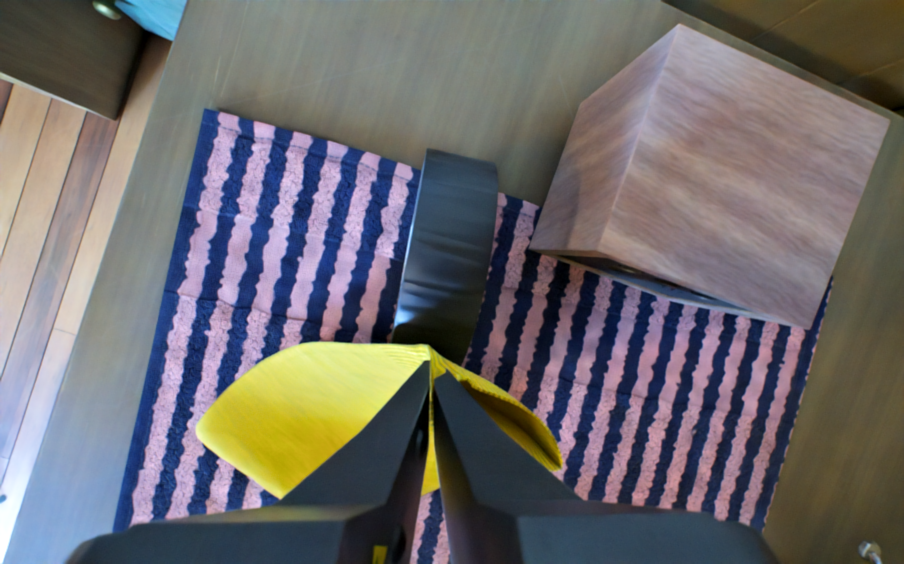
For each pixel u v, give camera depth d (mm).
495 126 225
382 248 219
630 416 241
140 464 216
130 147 883
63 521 218
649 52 158
